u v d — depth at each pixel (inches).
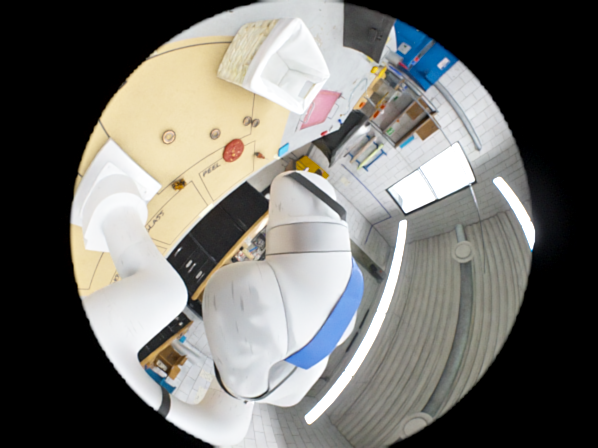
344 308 2.84
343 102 25.92
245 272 2.47
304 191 3.89
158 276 3.65
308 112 19.64
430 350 43.39
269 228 3.78
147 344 18.03
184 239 45.11
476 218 57.79
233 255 57.64
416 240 136.26
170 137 5.68
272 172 111.67
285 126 19.07
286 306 2.21
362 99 32.89
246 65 3.62
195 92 4.41
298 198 3.78
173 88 2.72
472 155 35.75
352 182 143.57
